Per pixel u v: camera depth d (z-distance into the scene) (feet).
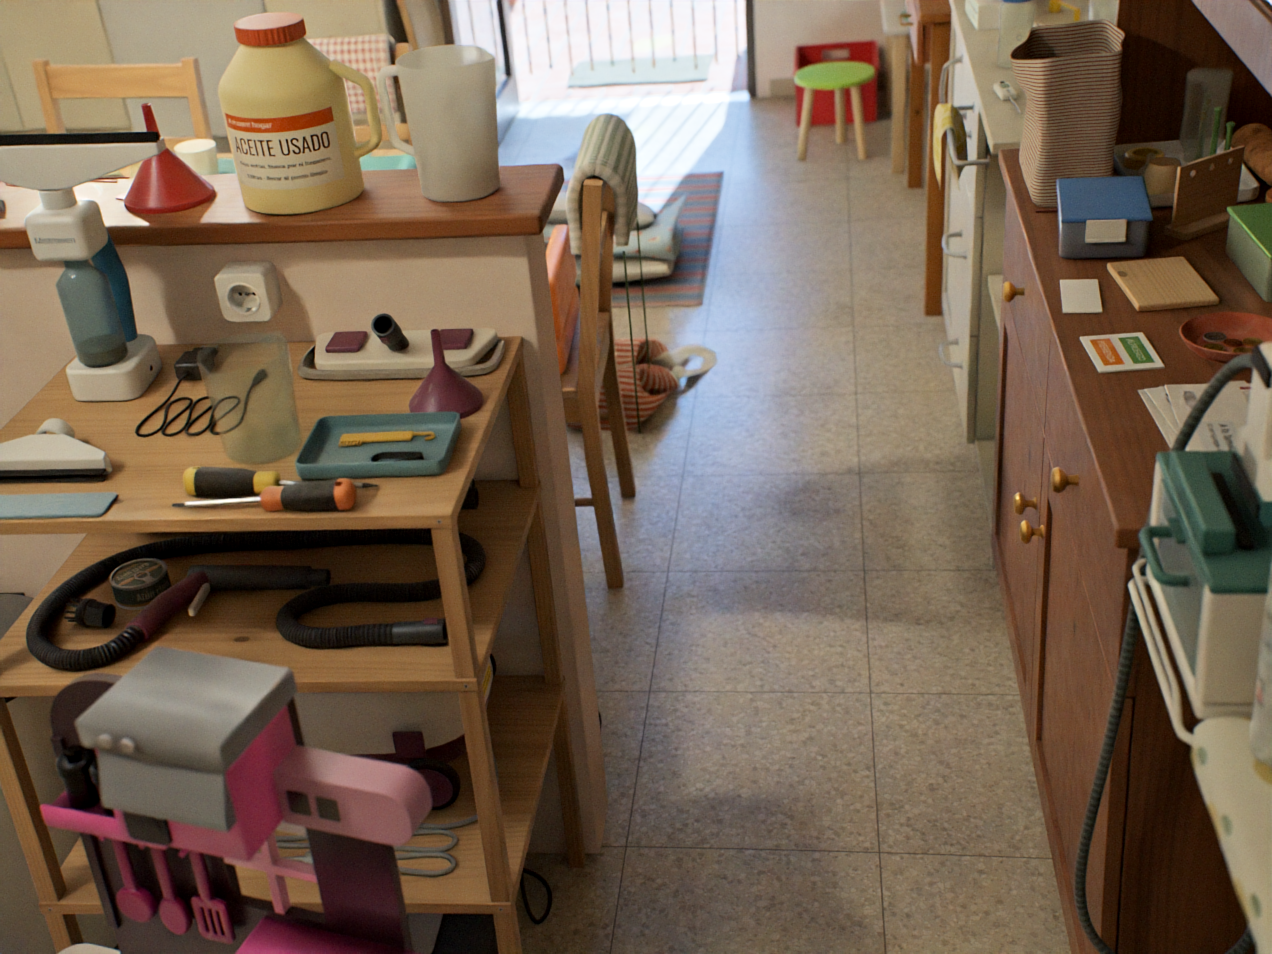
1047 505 7.245
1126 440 5.726
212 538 6.669
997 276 10.483
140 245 6.572
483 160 6.429
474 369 6.346
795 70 18.637
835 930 7.589
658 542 10.804
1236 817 4.029
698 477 11.563
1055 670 7.301
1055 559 7.197
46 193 6.044
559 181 6.742
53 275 6.822
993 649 9.432
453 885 6.401
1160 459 4.840
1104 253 7.264
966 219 10.919
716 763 8.710
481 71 6.252
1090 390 6.091
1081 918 5.972
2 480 5.869
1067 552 6.646
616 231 9.217
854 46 19.523
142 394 6.465
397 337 6.336
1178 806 5.797
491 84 6.312
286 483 5.607
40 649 6.047
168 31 18.578
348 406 6.216
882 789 8.424
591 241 9.130
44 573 7.629
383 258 6.605
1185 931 6.084
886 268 14.783
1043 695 7.756
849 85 17.078
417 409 6.056
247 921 5.208
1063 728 7.105
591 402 9.656
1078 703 6.638
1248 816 4.024
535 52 23.039
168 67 12.295
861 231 15.679
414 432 5.907
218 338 6.885
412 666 5.853
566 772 7.777
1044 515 7.336
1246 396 5.899
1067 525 6.632
